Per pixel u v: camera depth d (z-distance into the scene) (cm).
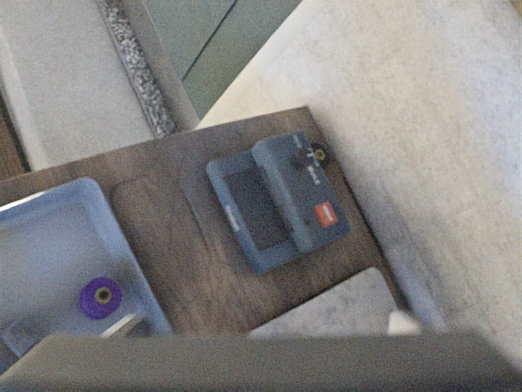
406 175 63.5
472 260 59.7
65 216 48.4
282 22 77.6
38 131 100.9
